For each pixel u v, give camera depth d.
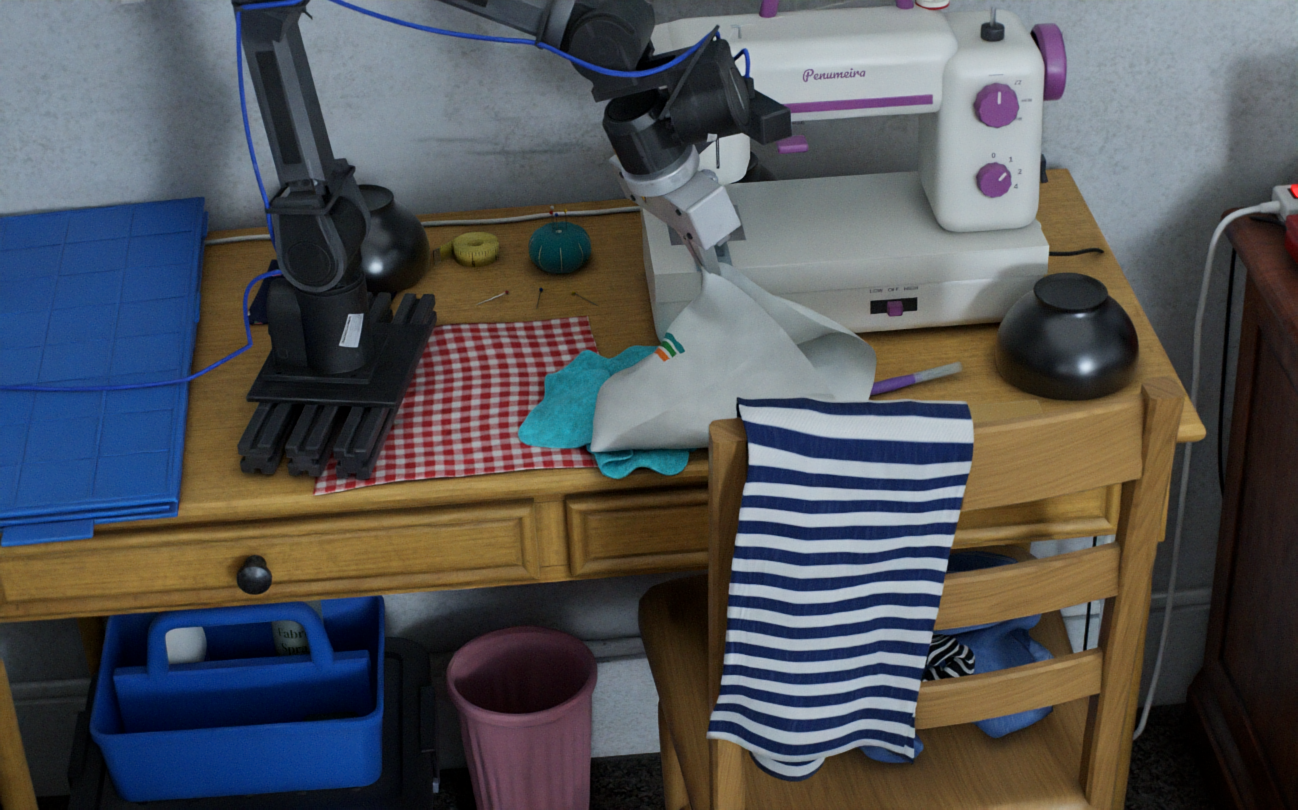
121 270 2.303
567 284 2.293
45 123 2.376
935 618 1.830
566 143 2.435
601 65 1.864
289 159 1.984
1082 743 2.148
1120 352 2.065
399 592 2.089
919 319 2.165
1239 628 2.640
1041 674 1.969
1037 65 2.071
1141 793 2.743
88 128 2.383
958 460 1.755
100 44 2.335
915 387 2.103
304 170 1.986
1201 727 2.753
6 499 1.975
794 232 2.177
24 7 2.307
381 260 2.268
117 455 2.025
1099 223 2.532
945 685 1.956
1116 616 1.937
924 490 1.765
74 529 1.957
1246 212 2.420
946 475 1.761
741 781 2.013
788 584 1.791
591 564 2.074
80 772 2.457
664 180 1.923
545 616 2.754
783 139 2.089
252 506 1.999
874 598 1.821
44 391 2.120
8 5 2.304
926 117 2.156
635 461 2.001
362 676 2.467
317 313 2.052
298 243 2.006
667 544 2.070
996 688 1.964
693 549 2.075
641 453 2.009
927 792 2.105
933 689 1.954
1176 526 2.644
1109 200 2.518
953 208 2.137
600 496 2.042
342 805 2.416
